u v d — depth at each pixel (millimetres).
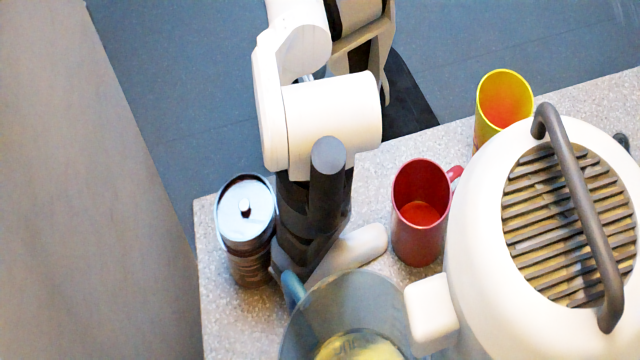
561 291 528
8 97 516
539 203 564
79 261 614
